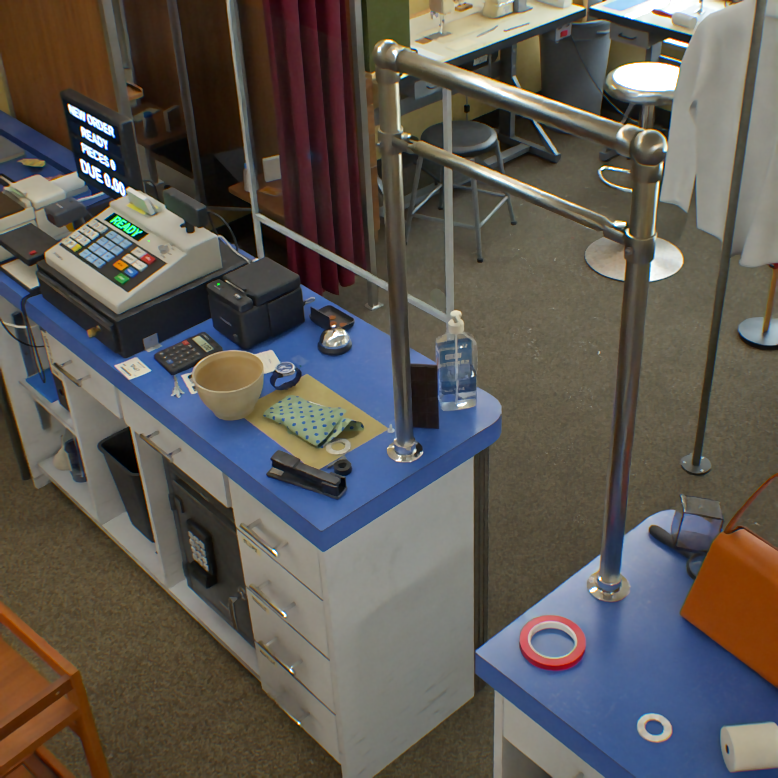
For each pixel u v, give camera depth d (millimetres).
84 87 3705
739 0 4976
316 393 2695
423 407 2536
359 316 4681
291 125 4080
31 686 2190
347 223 4381
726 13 3165
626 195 5446
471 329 4568
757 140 3269
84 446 3406
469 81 1854
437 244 5138
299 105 3980
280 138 4028
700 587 2025
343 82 4147
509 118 5856
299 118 4005
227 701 3130
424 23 5253
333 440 2543
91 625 3375
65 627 3373
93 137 3292
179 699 3142
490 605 3373
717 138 3375
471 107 5947
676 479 3790
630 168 5678
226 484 2655
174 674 3213
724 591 1985
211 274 2946
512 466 3878
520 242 5122
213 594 3215
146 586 3495
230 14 2765
